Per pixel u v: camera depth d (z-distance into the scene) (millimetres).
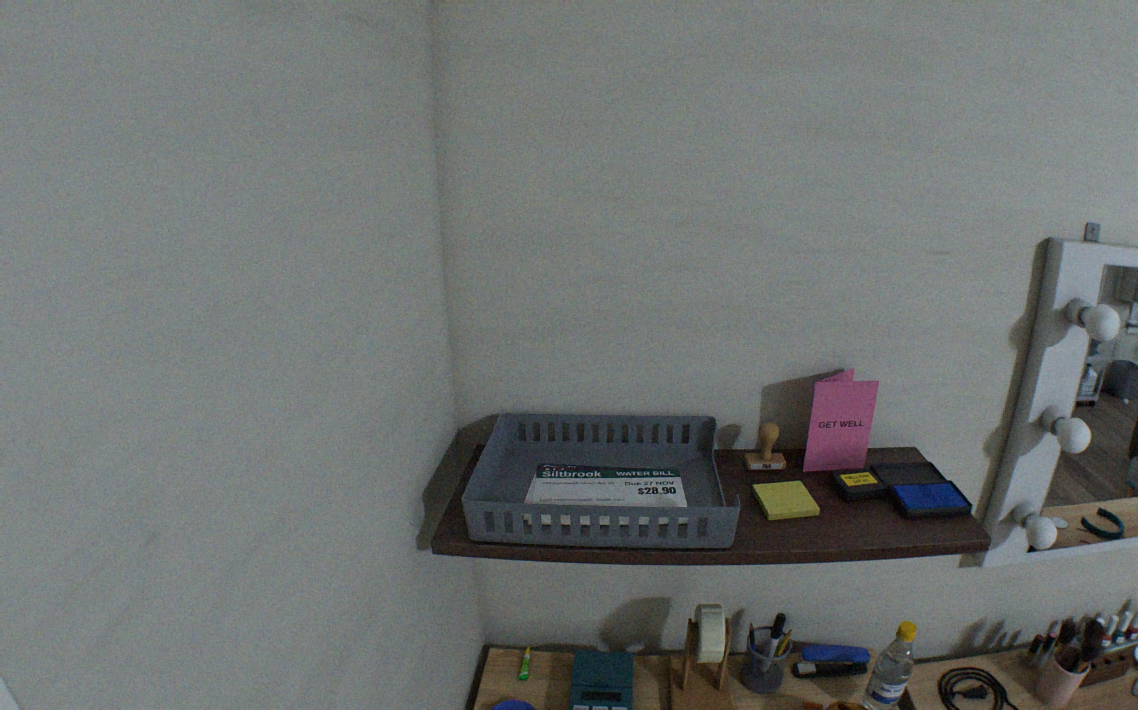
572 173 830
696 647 921
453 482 949
